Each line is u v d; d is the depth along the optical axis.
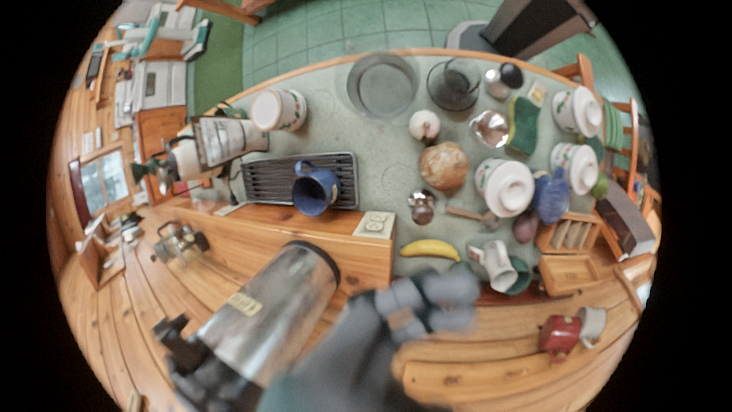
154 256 0.395
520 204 0.221
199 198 0.712
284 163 0.461
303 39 1.035
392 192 0.401
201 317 0.337
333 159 0.389
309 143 0.418
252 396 0.107
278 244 0.377
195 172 0.422
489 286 0.380
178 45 1.112
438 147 0.297
